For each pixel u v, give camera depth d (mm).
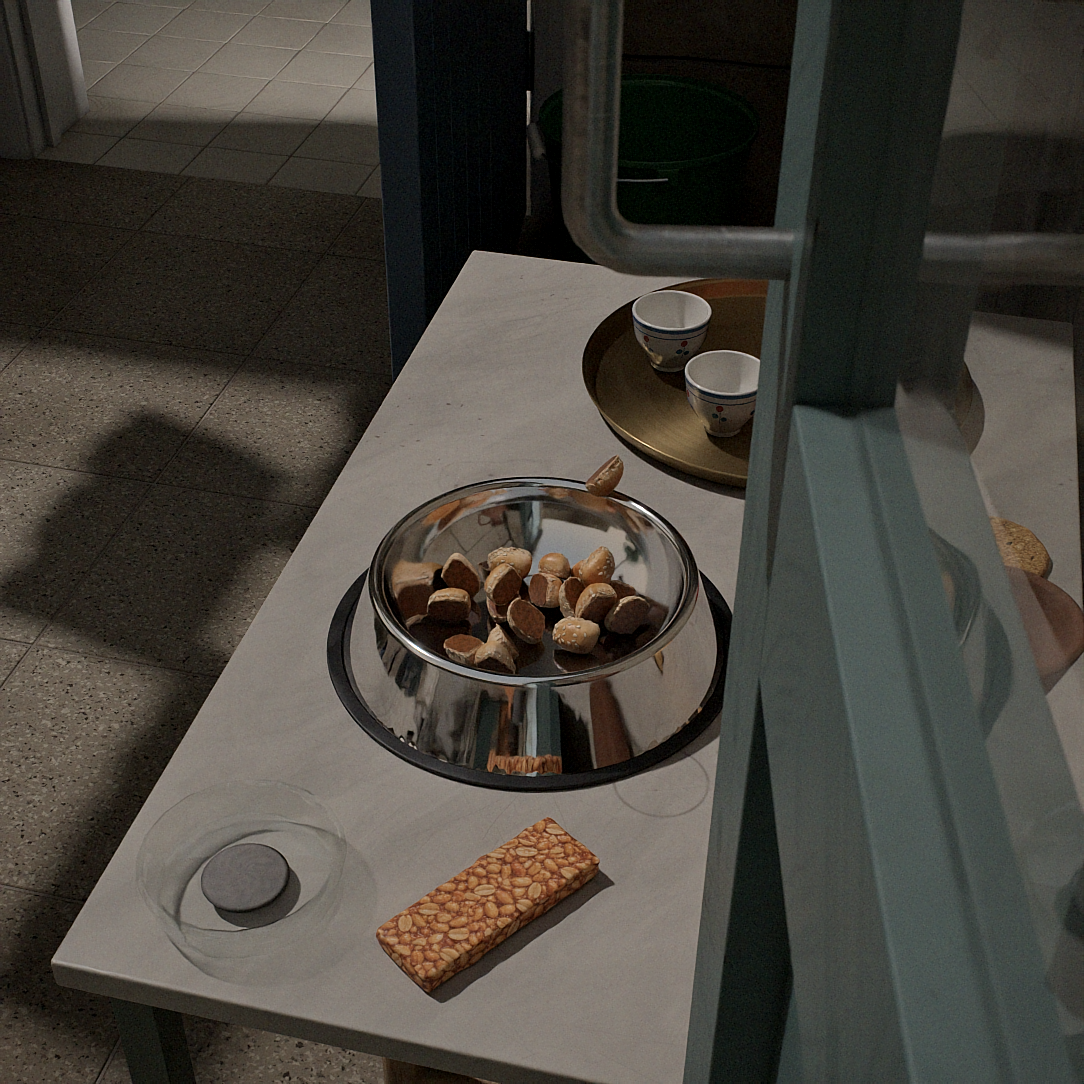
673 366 1245
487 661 943
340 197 2536
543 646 988
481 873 837
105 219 2470
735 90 2290
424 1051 774
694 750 929
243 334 2198
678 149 2310
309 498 1898
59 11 2651
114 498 1896
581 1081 758
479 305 1341
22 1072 1281
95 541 1830
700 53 2270
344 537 1087
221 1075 1280
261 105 2825
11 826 1487
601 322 1283
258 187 2563
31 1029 1313
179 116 2784
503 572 990
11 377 2106
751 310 1331
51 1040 1304
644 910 837
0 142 2628
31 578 1776
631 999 793
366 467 1153
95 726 1592
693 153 2300
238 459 1961
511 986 798
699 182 2077
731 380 1193
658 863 862
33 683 1641
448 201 1727
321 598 1036
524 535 1051
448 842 873
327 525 1098
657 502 1122
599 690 901
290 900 840
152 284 2308
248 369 2126
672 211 2096
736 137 2225
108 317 2232
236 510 1878
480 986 798
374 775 912
